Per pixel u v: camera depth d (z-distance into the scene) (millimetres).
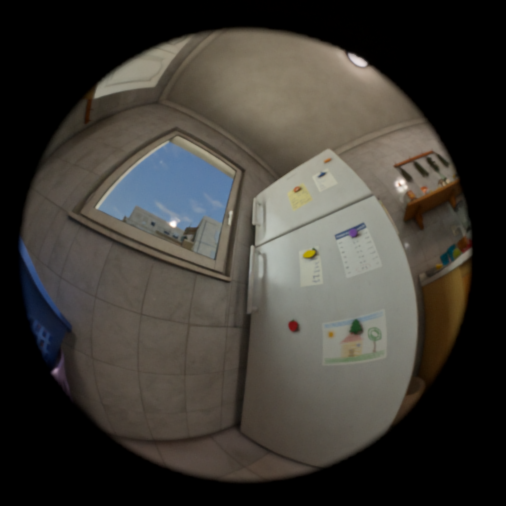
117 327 248
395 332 130
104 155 253
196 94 606
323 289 371
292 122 958
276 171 1715
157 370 279
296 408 205
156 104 512
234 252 744
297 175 661
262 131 1149
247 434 198
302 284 441
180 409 226
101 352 154
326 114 702
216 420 272
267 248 660
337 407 121
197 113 870
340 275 339
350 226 351
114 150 298
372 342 176
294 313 420
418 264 318
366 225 300
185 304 471
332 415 107
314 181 542
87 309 177
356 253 314
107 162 279
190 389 316
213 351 470
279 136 1183
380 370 107
